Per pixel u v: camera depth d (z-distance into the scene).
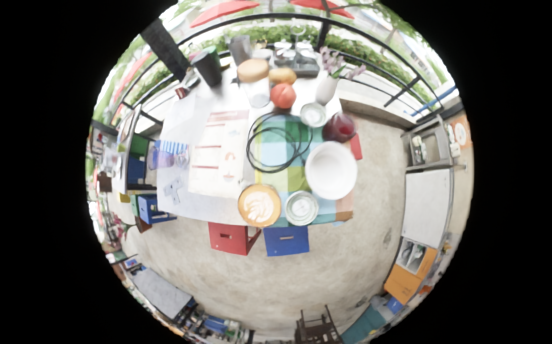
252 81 0.235
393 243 0.962
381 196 1.054
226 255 0.989
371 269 0.926
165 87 1.256
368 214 1.033
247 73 0.212
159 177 0.337
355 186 1.072
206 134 0.354
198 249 0.987
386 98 1.232
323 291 0.911
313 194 0.331
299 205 0.319
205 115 0.362
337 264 0.968
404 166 1.094
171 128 0.358
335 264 0.969
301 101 0.366
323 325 0.453
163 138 0.353
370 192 1.062
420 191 0.737
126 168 0.366
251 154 0.340
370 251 0.971
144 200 0.610
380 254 0.953
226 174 0.338
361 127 1.148
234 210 0.326
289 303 0.887
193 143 0.349
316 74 0.372
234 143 0.349
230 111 0.362
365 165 1.096
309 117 0.349
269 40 1.038
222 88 0.378
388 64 1.030
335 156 0.324
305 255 0.993
